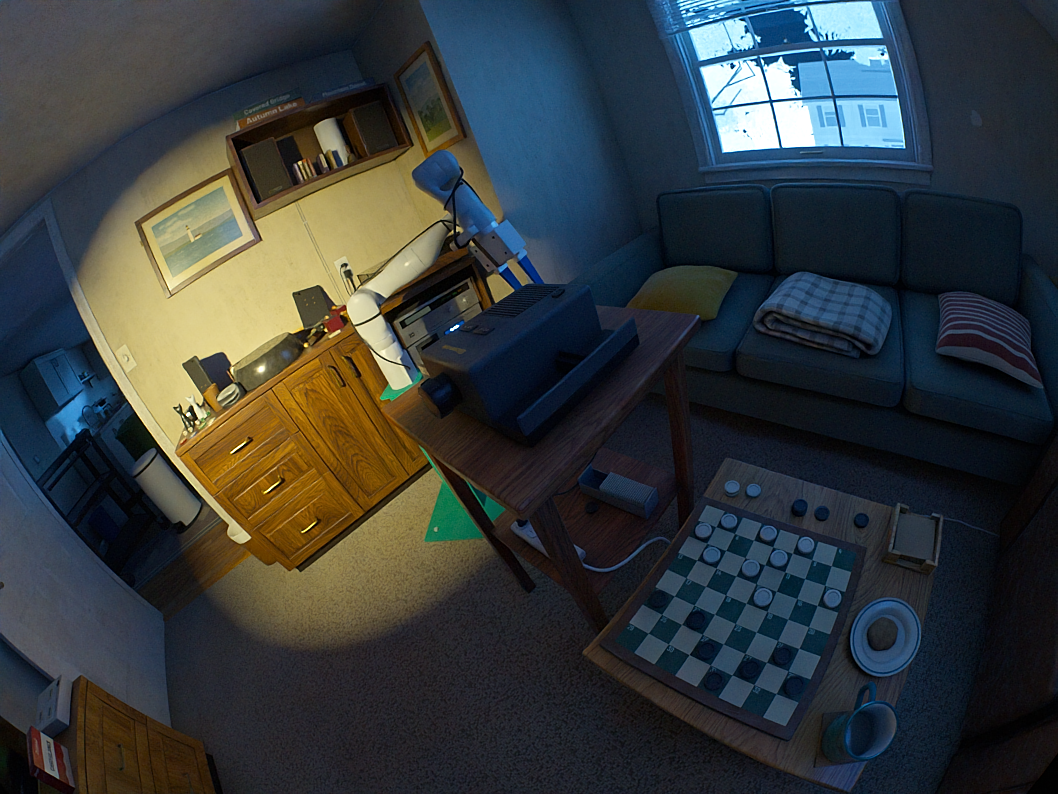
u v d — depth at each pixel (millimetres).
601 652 503
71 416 2399
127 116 733
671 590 544
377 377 1481
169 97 852
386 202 1789
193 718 691
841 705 249
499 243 764
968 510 539
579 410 521
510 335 526
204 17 573
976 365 519
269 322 1529
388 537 1459
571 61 1511
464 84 1205
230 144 1039
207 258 1270
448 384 536
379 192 1752
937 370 602
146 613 1074
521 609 1023
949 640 327
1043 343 331
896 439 741
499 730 692
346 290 1752
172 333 1223
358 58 1433
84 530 1797
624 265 1587
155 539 1935
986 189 545
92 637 584
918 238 780
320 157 1354
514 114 1378
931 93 549
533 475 445
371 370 1459
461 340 573
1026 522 257
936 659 319
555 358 565
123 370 1071
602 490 844
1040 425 283
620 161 1858
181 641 1069
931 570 304
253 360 1178
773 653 373
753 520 586
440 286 1772
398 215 1847
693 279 1303
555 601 1013
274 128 1212
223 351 1401
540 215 1568
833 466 982
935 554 311
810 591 423
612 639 506
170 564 1631
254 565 1490
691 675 404
